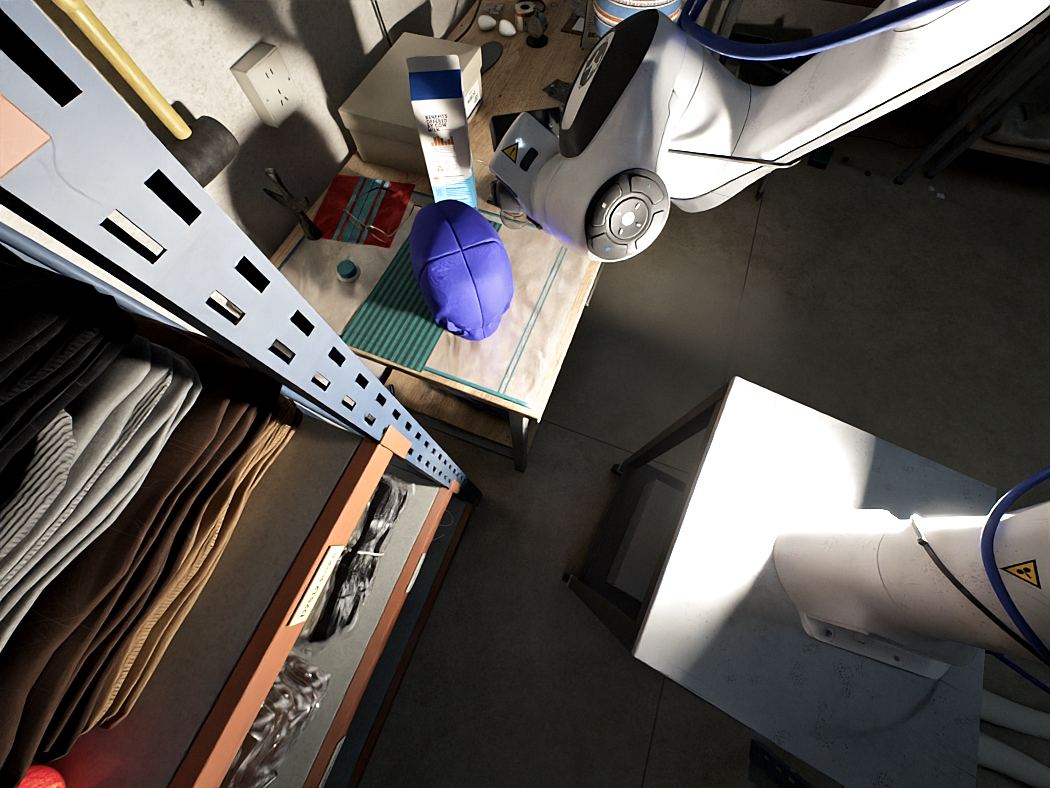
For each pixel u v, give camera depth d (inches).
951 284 64.95
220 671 13.61
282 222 30.91
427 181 32.96
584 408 57.82
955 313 62.74
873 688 17.56
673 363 60.39
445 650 46.22
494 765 41.98
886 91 8.40
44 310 7.76
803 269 66.86
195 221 6.70
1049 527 10.72
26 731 9.60
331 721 26.52
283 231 31.28
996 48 7.13
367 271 29.29
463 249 21.31
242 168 26.47
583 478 53.78
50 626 9.98
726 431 22.41
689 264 67.85
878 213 71.43
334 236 30.63
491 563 49.83
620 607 39.95
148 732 12.98
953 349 60.22
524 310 27.59
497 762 42.07
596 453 55.12
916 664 17.59
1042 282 64.68
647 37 10.25
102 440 9.73
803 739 16.92
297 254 30.11
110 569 10.70
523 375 25.59
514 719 43.50
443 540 46.65
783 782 36.53
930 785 16.24
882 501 20.70
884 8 8.30
